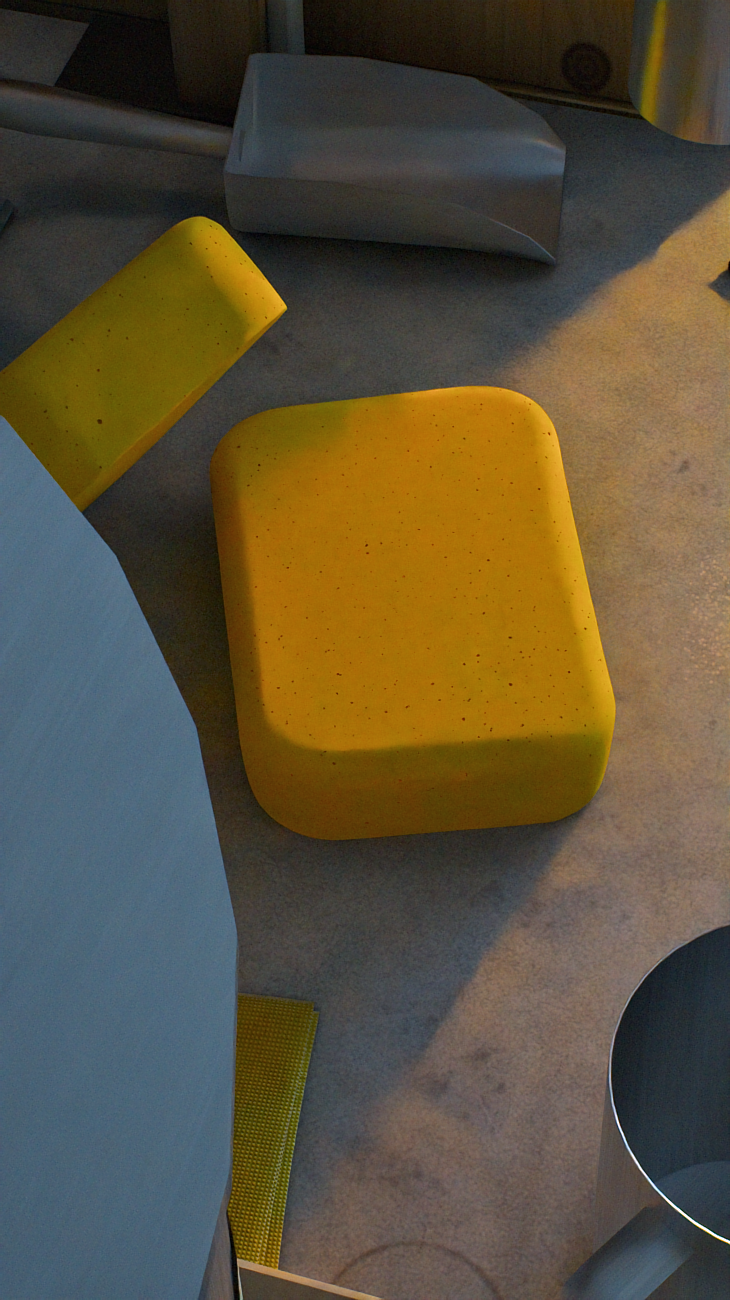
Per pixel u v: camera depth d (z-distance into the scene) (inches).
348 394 40.53
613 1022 33.07
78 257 42.75
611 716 34.40
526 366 40.85
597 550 38.30
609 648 37.08
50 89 42.16
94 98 42.25
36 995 9.71
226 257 31.77
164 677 10.93
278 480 36.95
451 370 40.83
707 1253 25.21
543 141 43.61
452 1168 31.78
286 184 40.96
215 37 43.70
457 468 37.02
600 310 41.64
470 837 34.99
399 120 43.60
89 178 44.04
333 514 36.48
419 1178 31.70
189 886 10.20
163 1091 9.58
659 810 35.21
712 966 27.75
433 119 43.53
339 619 35.26
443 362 40.95
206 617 37.62
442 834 35.03
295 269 42.44
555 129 44.61
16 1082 9.46
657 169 43.86
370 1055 32.83
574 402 40.31
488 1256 31.01
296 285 42.19
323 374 40.83
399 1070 32.68
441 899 34.35
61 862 10.14
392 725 34.08
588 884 34.45
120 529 38.78
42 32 46.70
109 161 44.32
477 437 37.42
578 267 42.32
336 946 33.90
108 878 10.14
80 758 10.51
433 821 34.77
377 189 40.79
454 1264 30.95
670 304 41.70
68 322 30.76
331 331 41.47
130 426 30.63
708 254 42.45
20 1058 9.53
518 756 33.86
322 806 34.23
